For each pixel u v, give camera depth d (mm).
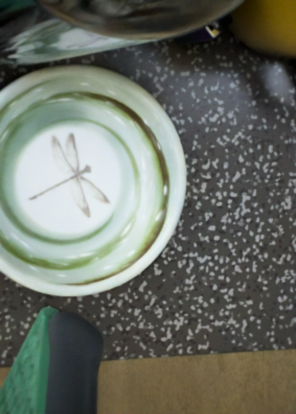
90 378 171
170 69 432
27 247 407
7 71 407
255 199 452
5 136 399
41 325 177
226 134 444
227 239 450
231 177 447
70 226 415
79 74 395
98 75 397
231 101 443
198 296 448
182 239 442
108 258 416
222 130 443
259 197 453
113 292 434
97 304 432
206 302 449
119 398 1102
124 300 436
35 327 180
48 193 410
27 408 163
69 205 414
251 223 453
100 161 416
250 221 453
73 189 413
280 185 456
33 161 407
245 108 446
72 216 415
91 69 395
